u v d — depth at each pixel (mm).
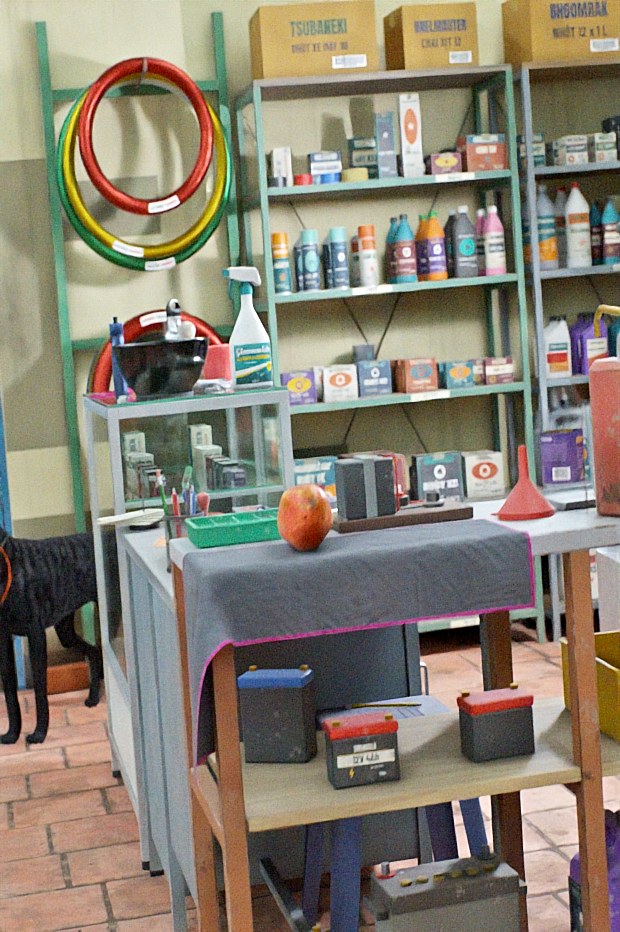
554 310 6566
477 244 6230
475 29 6077
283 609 2419
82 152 5812
